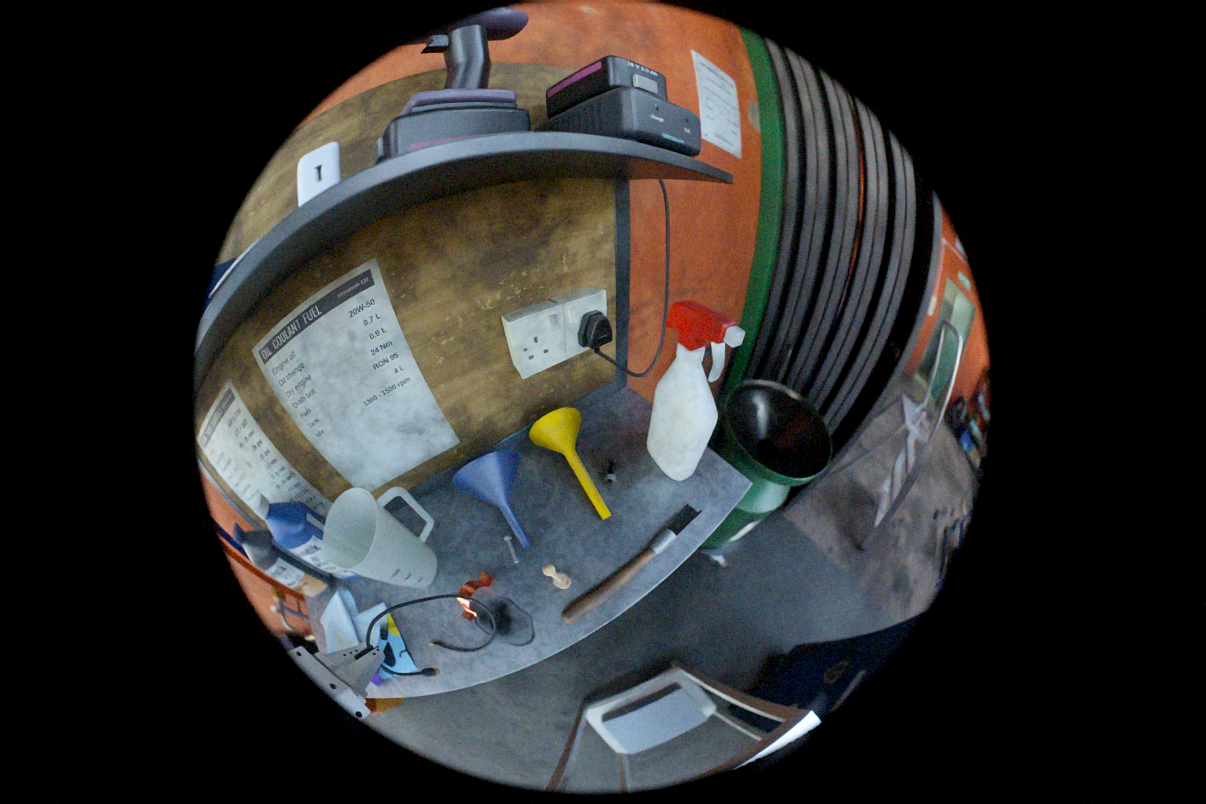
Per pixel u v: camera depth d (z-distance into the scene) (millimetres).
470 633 214
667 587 917
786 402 717
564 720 413
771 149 388
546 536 334
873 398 545
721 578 903
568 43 92
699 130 129
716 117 288
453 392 326
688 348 277
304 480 198
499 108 93
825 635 453
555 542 327
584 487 369
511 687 540
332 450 227
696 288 595
